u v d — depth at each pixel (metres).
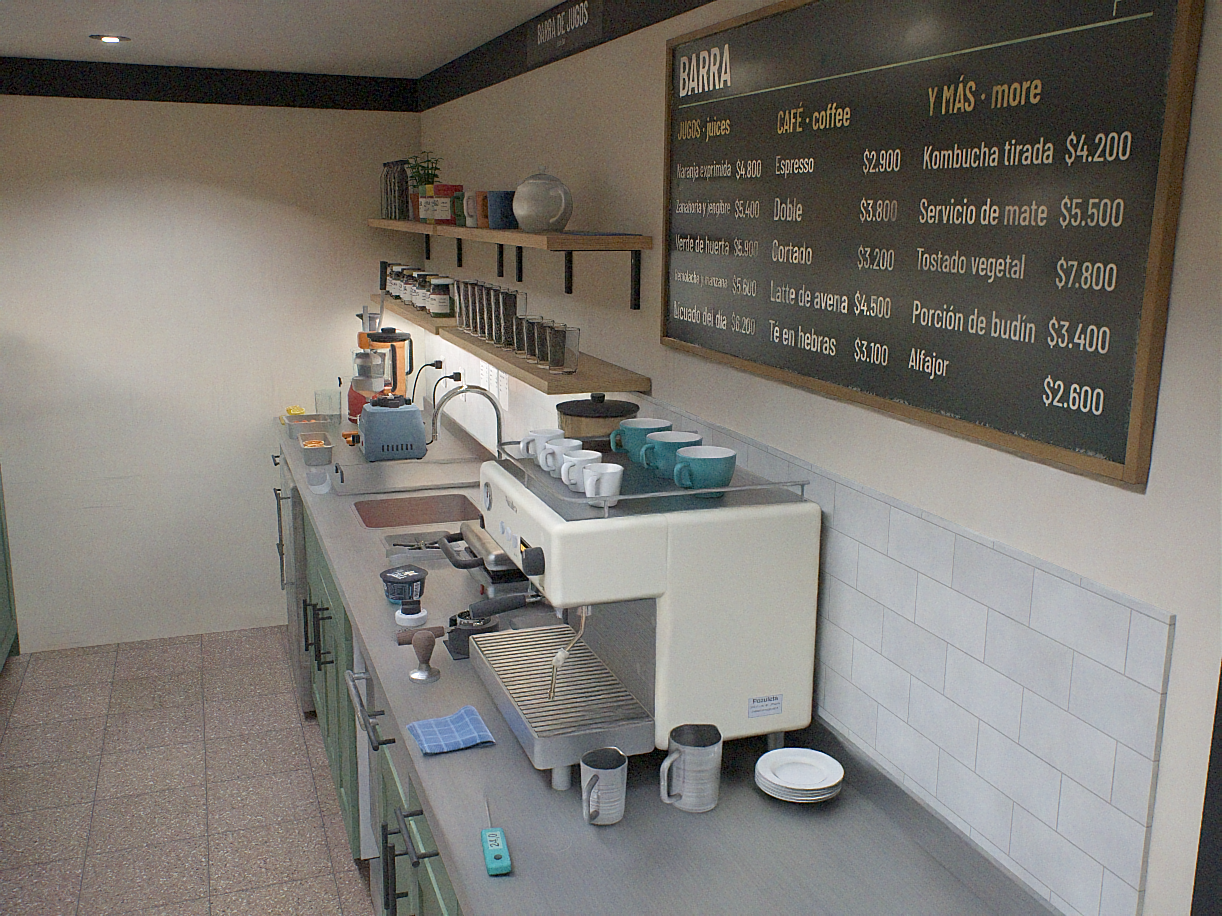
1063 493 1.319
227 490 4.735
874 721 1.713
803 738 1.899
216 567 4.785
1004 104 1.354
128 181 4.378
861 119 1.637
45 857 3.183
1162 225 1.138
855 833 1.629
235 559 4.804
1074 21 1.242
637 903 1.460
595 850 1.578
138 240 4.431
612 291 2.685
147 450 4.599
